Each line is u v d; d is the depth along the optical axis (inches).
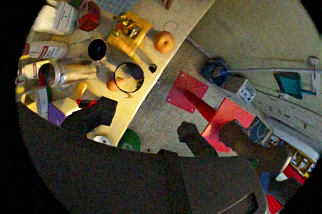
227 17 19.92
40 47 6.10
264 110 58.85
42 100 10.64
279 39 13.78
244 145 15.57
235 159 2.89
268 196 52.84
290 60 15.13
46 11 4.01
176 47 15.67
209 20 25.43
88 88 14.98
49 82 5.33
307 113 19.11
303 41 8.55
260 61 25.58
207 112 30.30
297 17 6.35
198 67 53.89
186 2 13.53
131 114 17.70
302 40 8.63
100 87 15.37
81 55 13.15
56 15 6.21
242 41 24.29
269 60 21.88
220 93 60.89
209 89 58.79
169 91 55.17
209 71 45.08
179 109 59.31
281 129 56.16
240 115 22.16
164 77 52.54
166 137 63.78
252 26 16.99
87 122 2.13
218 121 21.34
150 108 56.21
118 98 16.47
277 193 6.01
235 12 16.81
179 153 70.19
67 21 9.00
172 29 14.70
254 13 13.51
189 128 3.85
